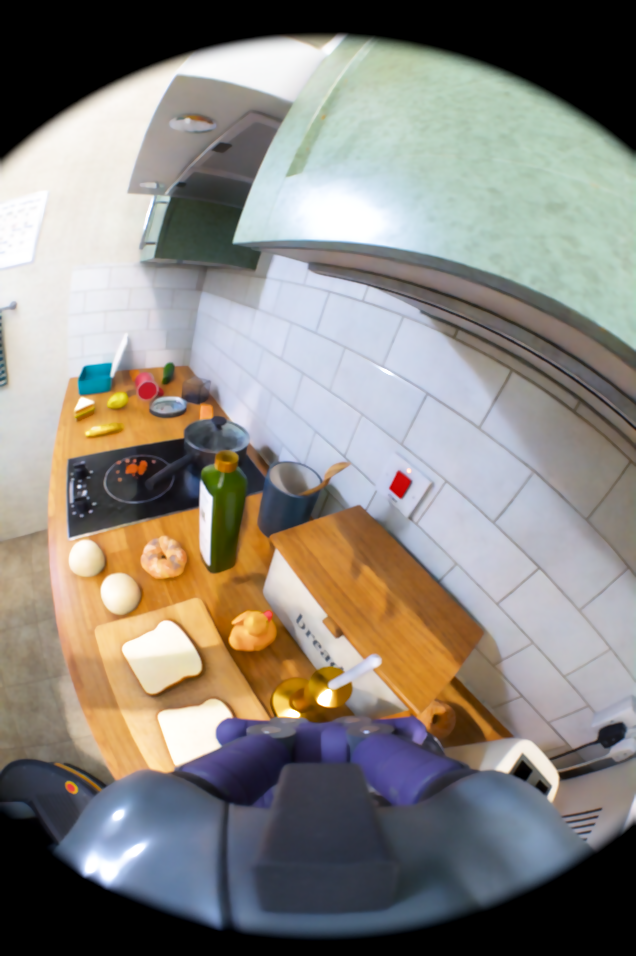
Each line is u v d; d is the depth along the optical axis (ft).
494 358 1.052
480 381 1.136
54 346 2.422
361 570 1.346
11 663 1.883
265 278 2.156
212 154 0.596
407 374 1.422
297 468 2.014
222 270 2.768
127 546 1.546
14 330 1.801
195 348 3.770
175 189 1.045
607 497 0.781
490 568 1.272
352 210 0.313
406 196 0.243
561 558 0.975
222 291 2.837
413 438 1.491
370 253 0.372
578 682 0.853
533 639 1.094
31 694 1.771
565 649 0.944
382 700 0.982
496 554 1.238
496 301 0.315
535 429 0.993
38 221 1.011
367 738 0.267
